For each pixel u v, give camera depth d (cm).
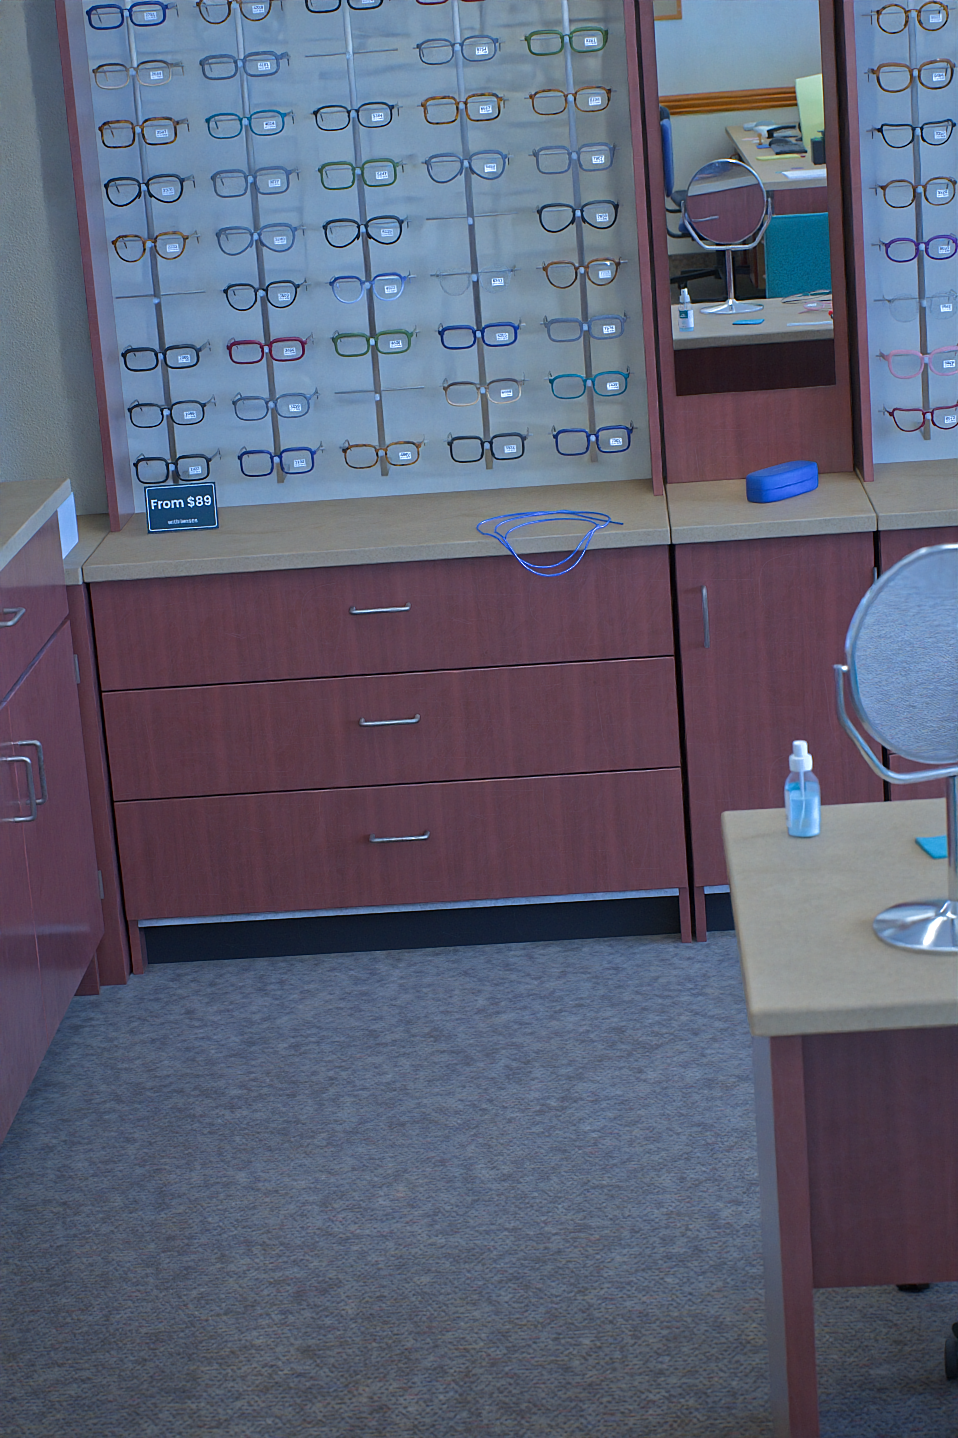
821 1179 314.4
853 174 516.9
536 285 541.8
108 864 522.9
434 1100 465.2
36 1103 476.4
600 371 545.4
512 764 518.6
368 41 531.7
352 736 518.4
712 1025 487.7
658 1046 480.4
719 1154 436.6
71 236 545.9
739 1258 402.2
